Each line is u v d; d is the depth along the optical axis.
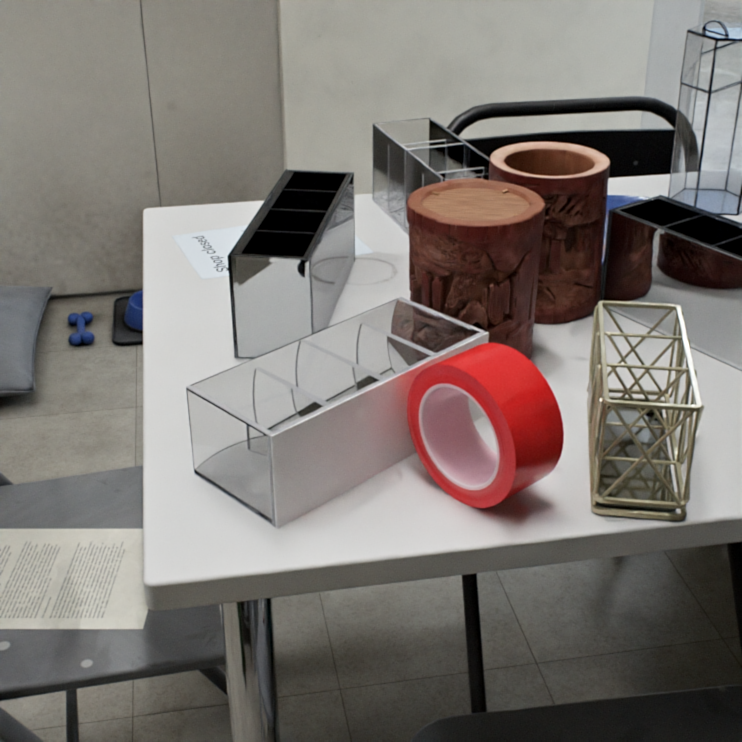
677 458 0.854
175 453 0.899
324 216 1.092
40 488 1.345
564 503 0.835
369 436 0.848
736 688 1.046
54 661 1.083
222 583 0.765
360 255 1.263
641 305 0.917
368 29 2.567
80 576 1.197
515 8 2.628
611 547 0.811
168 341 1.076
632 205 1.101
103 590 1.176
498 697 1.661
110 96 2.706
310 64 2.571
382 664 1.724
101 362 2.612
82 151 2.756
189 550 0.787
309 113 2.623
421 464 0.883
